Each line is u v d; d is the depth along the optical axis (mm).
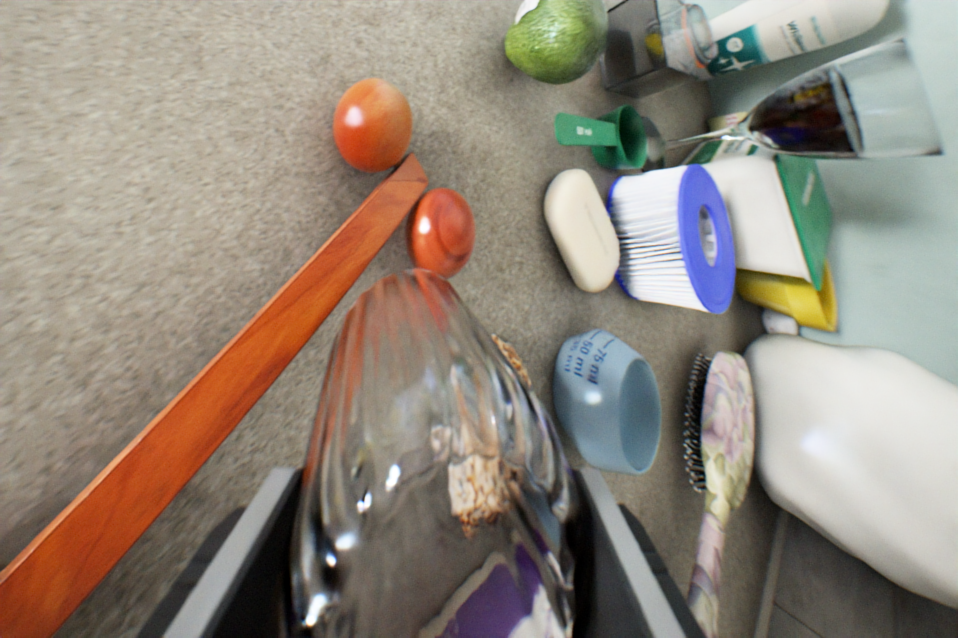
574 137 285
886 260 452
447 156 247
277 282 172
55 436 124
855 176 466
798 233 340
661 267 302
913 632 330
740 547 372
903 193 434
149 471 116
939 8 396
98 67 149
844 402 350
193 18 173
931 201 417
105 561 110
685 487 336
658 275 303
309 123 196
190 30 172
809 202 376
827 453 344
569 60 240
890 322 456
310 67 203
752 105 548
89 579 108
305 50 203
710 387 345
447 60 265
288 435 163
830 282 468
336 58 213
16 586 101
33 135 135
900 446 314
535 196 292
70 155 140
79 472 126
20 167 131
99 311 136
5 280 124
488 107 280
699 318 417
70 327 131
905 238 437
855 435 334
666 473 323
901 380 340
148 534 132
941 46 398
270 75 189
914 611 341
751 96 548
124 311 140
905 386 335
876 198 453
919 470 300
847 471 332
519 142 294
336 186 198
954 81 393
